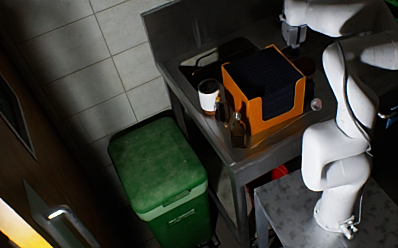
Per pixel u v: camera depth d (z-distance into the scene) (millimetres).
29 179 800
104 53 1501
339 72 751
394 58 757
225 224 2038
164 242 1739
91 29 1411
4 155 709
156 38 1541
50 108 1547
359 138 829
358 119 793
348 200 996
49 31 1342
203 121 1344
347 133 833
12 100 1104
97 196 1936
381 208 1141
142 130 1717
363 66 762
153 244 2024
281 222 1161
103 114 1696
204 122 1340
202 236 1888
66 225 924
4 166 676
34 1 1254
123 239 2070
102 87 1600
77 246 919
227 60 1737
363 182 938
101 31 1435
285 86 1204
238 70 1282
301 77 1206
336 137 835
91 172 1896
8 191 629
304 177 953
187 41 1624
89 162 1845
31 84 1439
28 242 674
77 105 1599
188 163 1549
